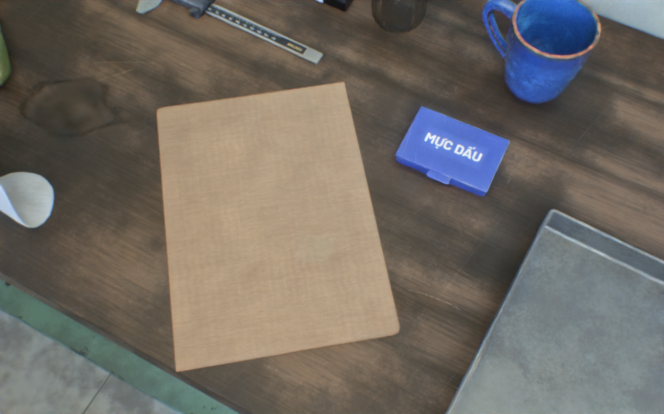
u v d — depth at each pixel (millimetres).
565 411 634
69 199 738
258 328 669
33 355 1535
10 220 727
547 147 765
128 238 718
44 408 1483
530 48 700
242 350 660
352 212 725
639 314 675
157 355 662
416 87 802
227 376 653
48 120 784
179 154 758
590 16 723
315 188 738
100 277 698
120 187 745
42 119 784
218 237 713
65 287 694
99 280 697
